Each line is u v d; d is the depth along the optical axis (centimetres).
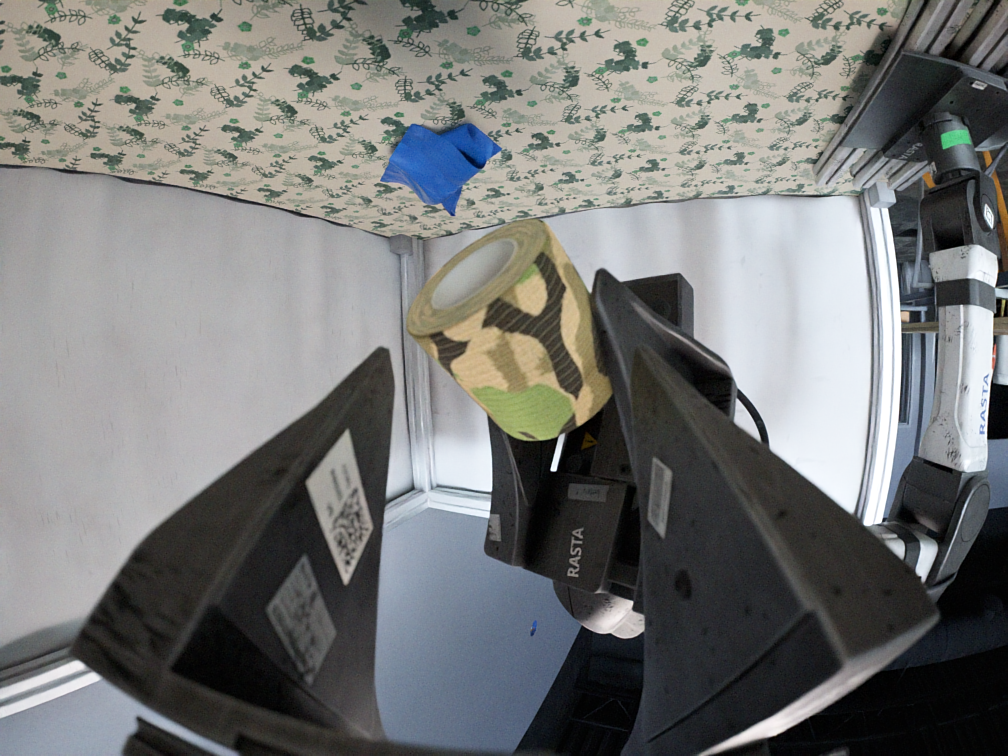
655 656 6.8
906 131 19.6
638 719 7.3
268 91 27.8
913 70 12.3
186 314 45.7
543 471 18.2
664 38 23.3
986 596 128.0
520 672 170.1
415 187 50.1
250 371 56.1
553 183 58.2
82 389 32.1
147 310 40.4
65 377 30.3
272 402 59.5
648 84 30.5
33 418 25.9
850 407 51.5
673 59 25.9
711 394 14.1
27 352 25.1
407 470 91.7
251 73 24.5
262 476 5.3
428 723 100.8
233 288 53.0
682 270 65.5
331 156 43.8
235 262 53.0
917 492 21.4
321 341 68.6
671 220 65.0
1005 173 66.0
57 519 27.5
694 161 46.7
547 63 28.6
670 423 7.0
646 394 8.2
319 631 5.5
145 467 40.2
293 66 25.2
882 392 45.2
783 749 186.3
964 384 17.0
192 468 46.4
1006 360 116.8
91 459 32.8
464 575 123.1
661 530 7.2
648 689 6.9
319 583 5.8
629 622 22.4
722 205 59.9
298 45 22.7
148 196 38.2
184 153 33.9
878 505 45.9
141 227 38.2
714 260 61.8
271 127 34.2
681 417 6.5
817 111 27.6
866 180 35.6
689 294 18.8
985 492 14.7
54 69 12.1
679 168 49.7
